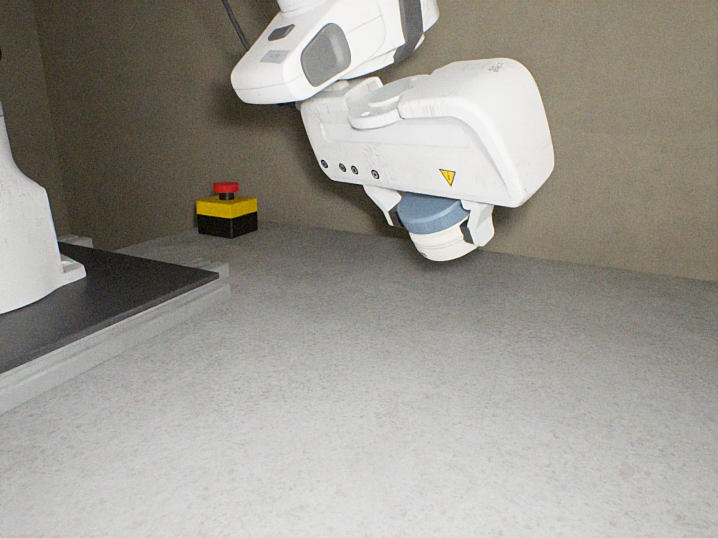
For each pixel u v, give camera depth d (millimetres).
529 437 320
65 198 1409
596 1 761
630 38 756
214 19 1048
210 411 339
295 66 248
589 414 345
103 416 331
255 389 366
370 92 355
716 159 753
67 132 1330
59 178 1386
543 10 793
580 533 248
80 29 1211
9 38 1217
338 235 802
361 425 328
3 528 243
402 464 293
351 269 638
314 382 377
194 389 364
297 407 346
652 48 748
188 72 1113
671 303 550
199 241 749
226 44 1052
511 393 369
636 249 833
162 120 1182
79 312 377
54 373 359
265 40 283
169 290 425
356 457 298
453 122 279
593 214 846
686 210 788
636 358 425
